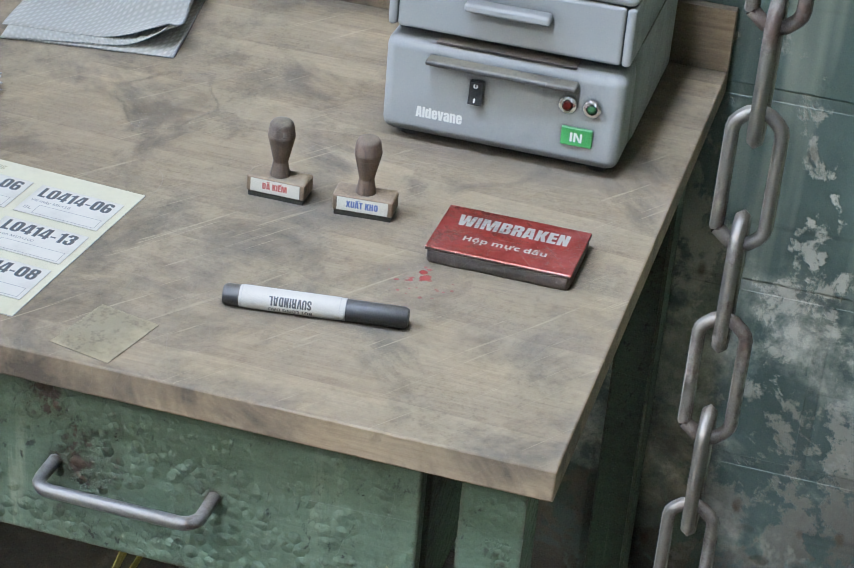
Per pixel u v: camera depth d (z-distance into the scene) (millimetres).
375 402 1390
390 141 1726
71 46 1841
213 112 1749
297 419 1376
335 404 1385
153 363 1411
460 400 1400
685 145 1761
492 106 1690
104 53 1834
